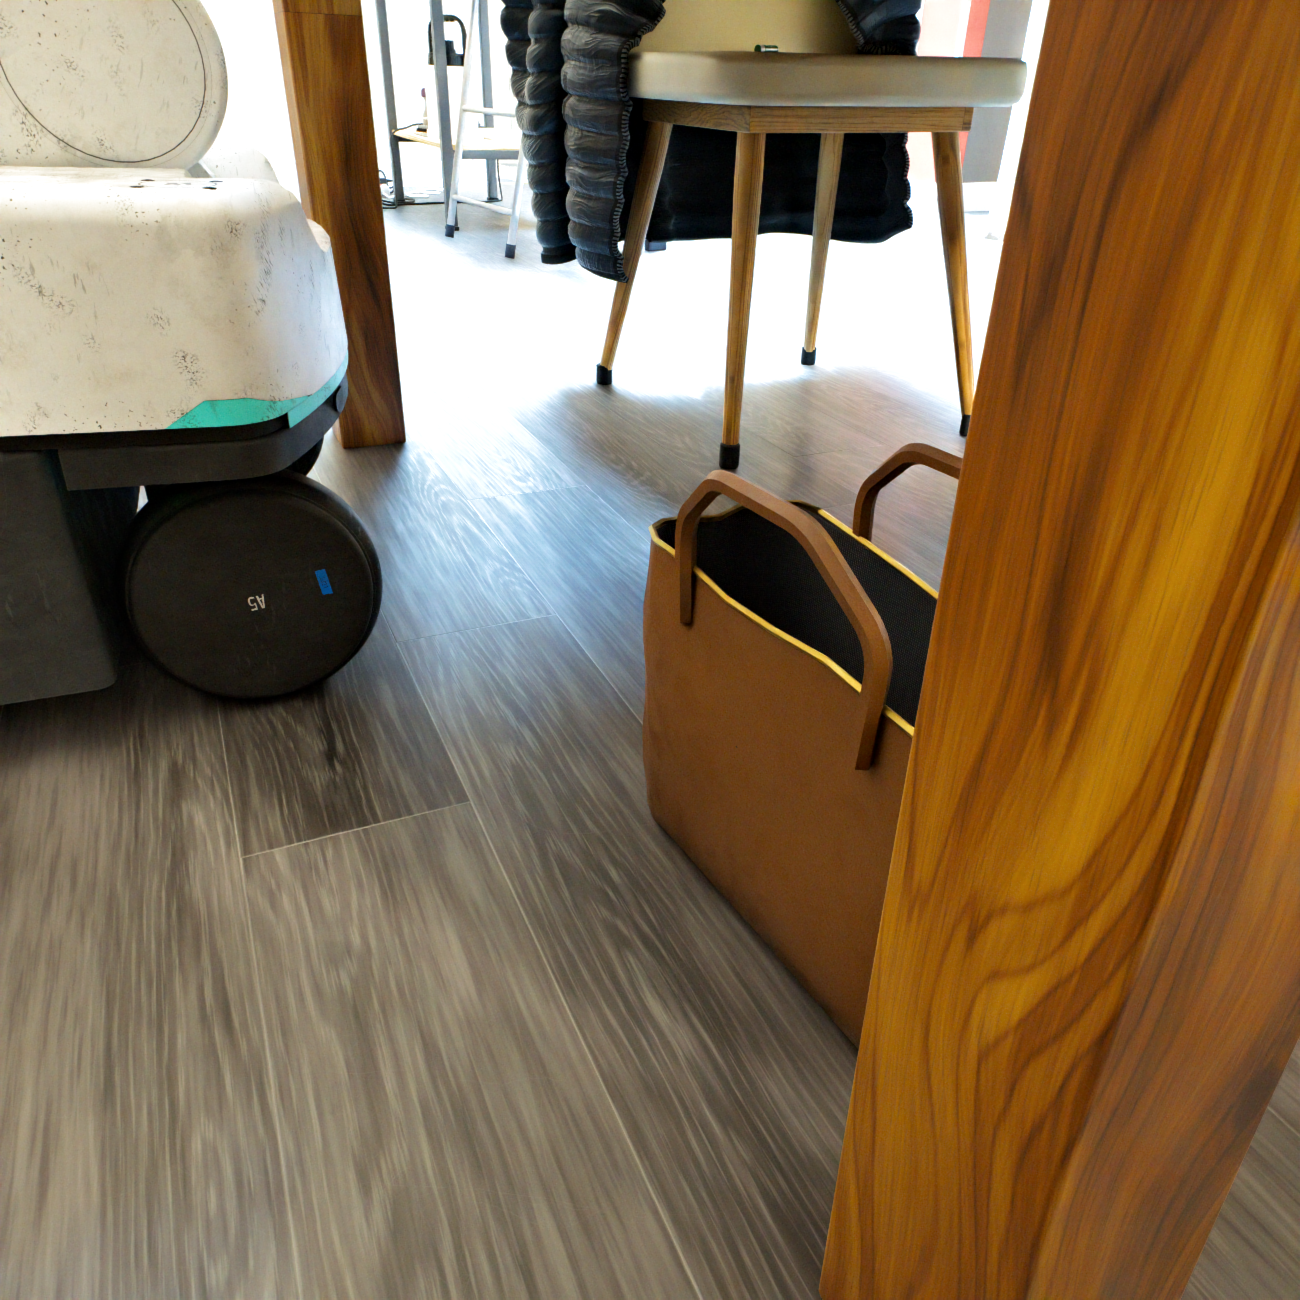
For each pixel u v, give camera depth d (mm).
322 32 1162
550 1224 460
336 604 797
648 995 573
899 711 626
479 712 822
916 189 4023
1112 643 226
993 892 279
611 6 1346
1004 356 240
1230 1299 442
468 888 645
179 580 746
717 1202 471
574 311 2212
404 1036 546
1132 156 200
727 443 1338
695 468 1347
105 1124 500
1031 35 2866
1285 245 177
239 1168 481
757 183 1262
